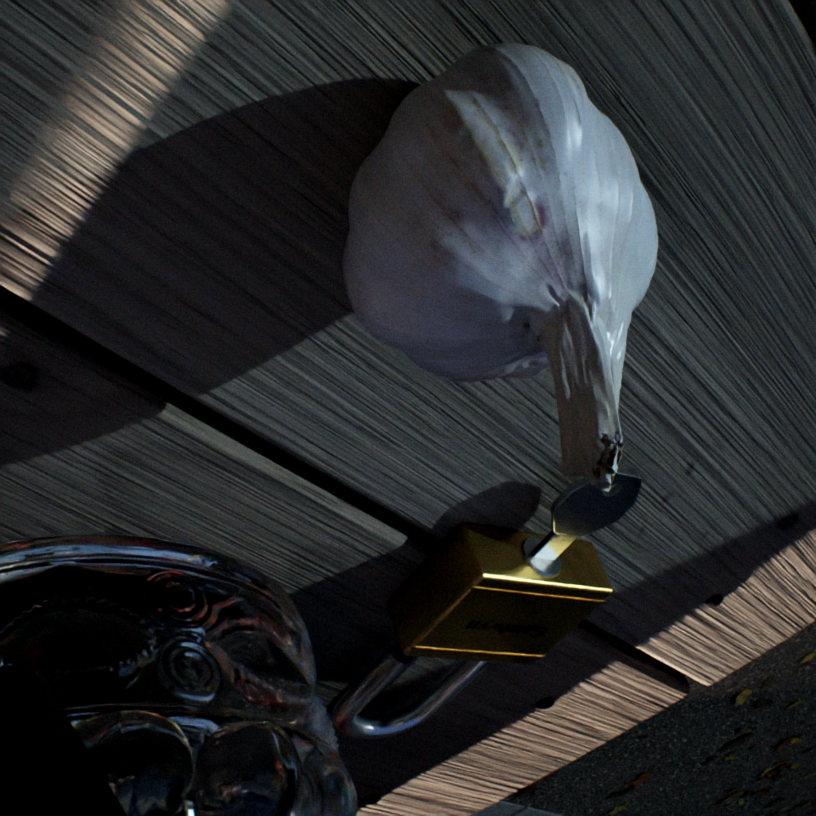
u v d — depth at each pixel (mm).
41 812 96
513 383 271
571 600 318
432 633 311
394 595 324
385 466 281
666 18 204
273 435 262
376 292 191
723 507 341
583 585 316
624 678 413
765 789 3379
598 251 182
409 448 279
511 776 456
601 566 327
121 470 257
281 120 200
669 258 254
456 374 201
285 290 231
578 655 387
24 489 252
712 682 442
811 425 322
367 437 271
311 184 213
